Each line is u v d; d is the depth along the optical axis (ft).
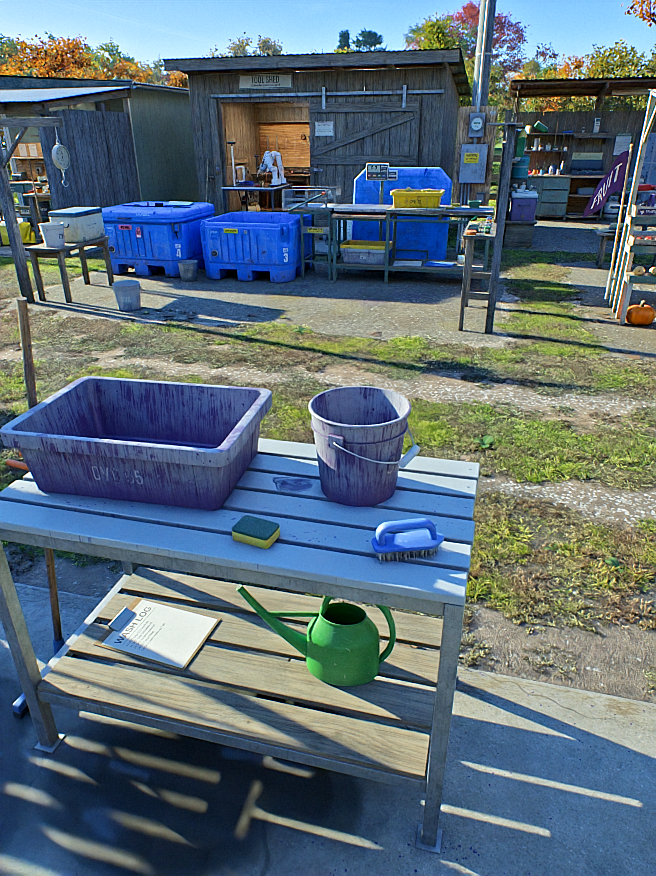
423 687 6.804
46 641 7.455
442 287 24.182
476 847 5.282
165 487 4.961
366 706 5.571
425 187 25.427
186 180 41.561
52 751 6.114
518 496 10.348
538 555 8.916
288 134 42.339
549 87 39.110
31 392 5.422
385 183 25.768
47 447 4.912
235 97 33.047
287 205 25.067
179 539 4.654
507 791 5.728
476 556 8.808
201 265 27.423
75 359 16.766
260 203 44.683
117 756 6.068
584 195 40.949
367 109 31.433
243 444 4.983
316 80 31.701
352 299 22.545
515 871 5.109
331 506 5.051
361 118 31.747
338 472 4.918
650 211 19.325
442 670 4.383
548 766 5.950
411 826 5.445
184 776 5.875
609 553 8.873
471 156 28.721
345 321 19.940
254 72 33.820
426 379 15.226
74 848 5.295
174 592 6.968
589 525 9.520
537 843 5.309
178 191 40.689
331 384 15.001
